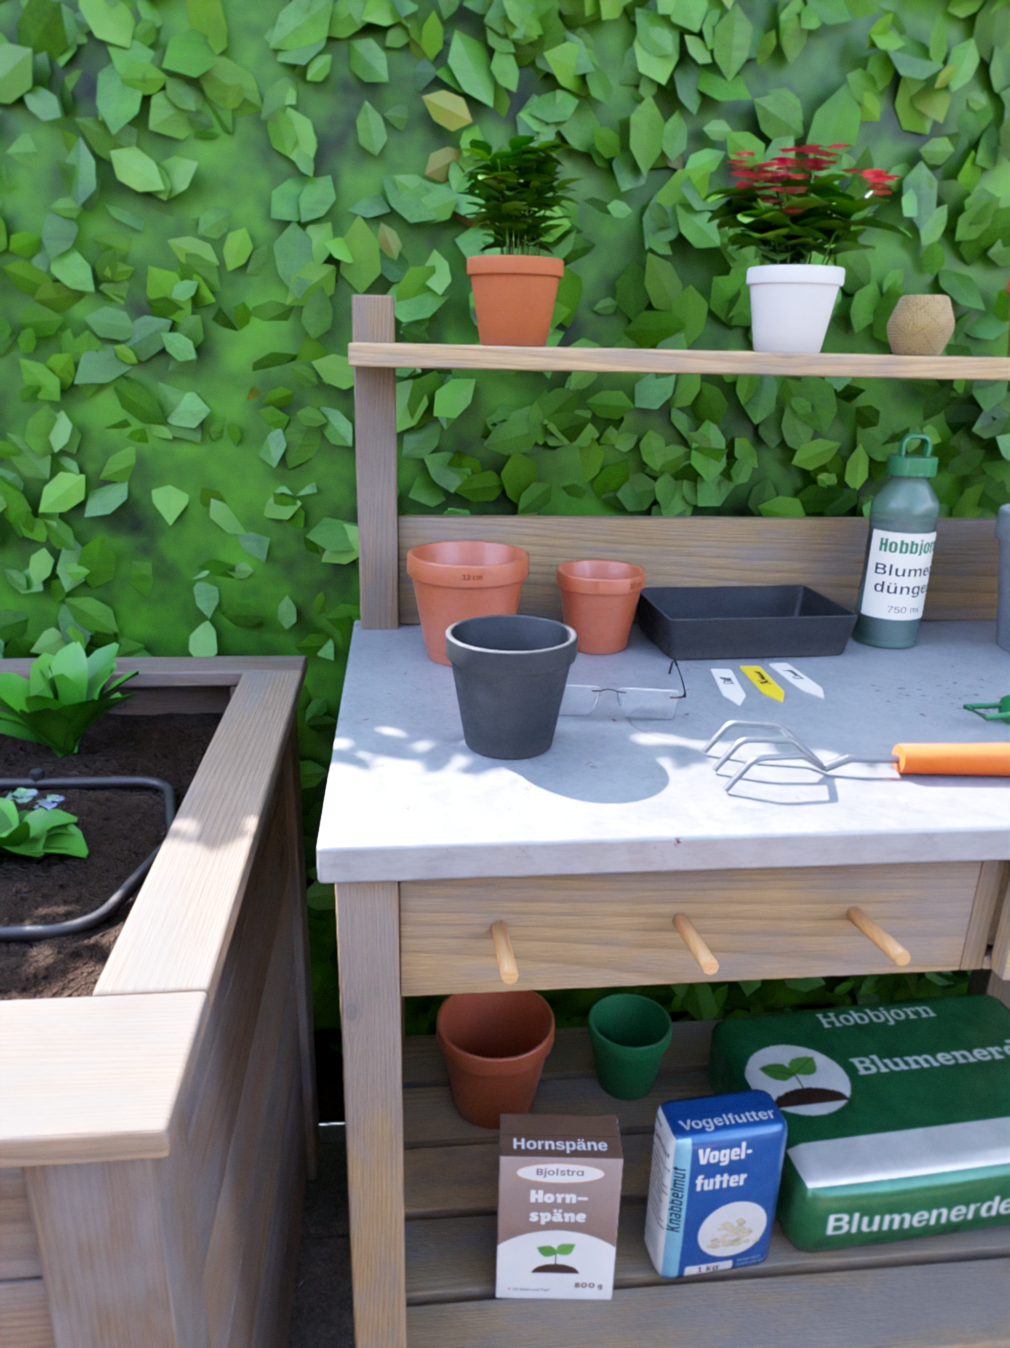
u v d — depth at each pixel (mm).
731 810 709
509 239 954
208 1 1050
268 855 1039
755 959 750
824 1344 945
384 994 713
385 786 734
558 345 1224
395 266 1162
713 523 1144
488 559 1059
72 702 1031
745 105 1153
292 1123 1220
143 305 1159
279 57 1078
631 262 1166
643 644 1094
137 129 1097
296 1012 1277
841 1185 1003
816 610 1135
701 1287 999
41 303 1133
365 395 1035
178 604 1287
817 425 1256
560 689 778
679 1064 1308
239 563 1275
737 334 1243
